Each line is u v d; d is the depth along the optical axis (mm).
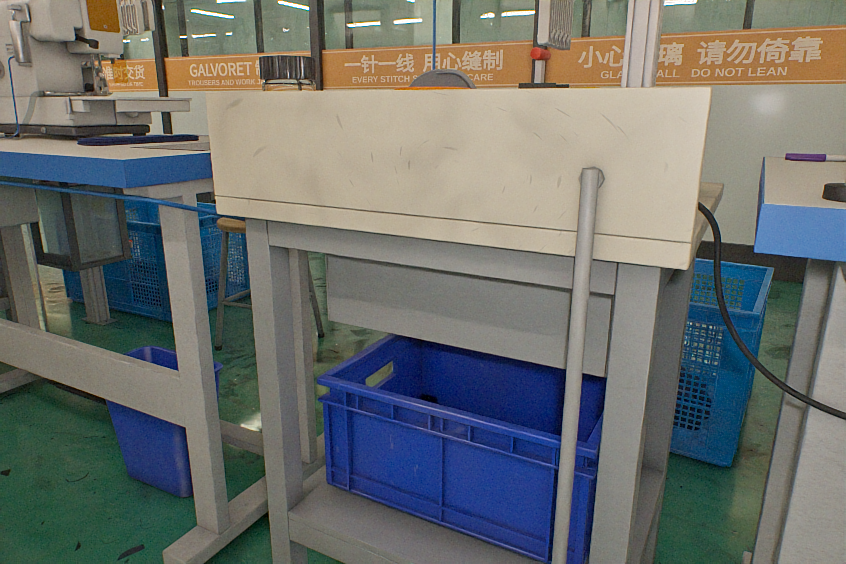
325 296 2736
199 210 963
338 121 667
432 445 848
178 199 963
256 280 825
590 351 712
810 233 473
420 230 651
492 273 650
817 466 607
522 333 749
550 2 1401
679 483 1387
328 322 2408
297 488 930
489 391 1123
